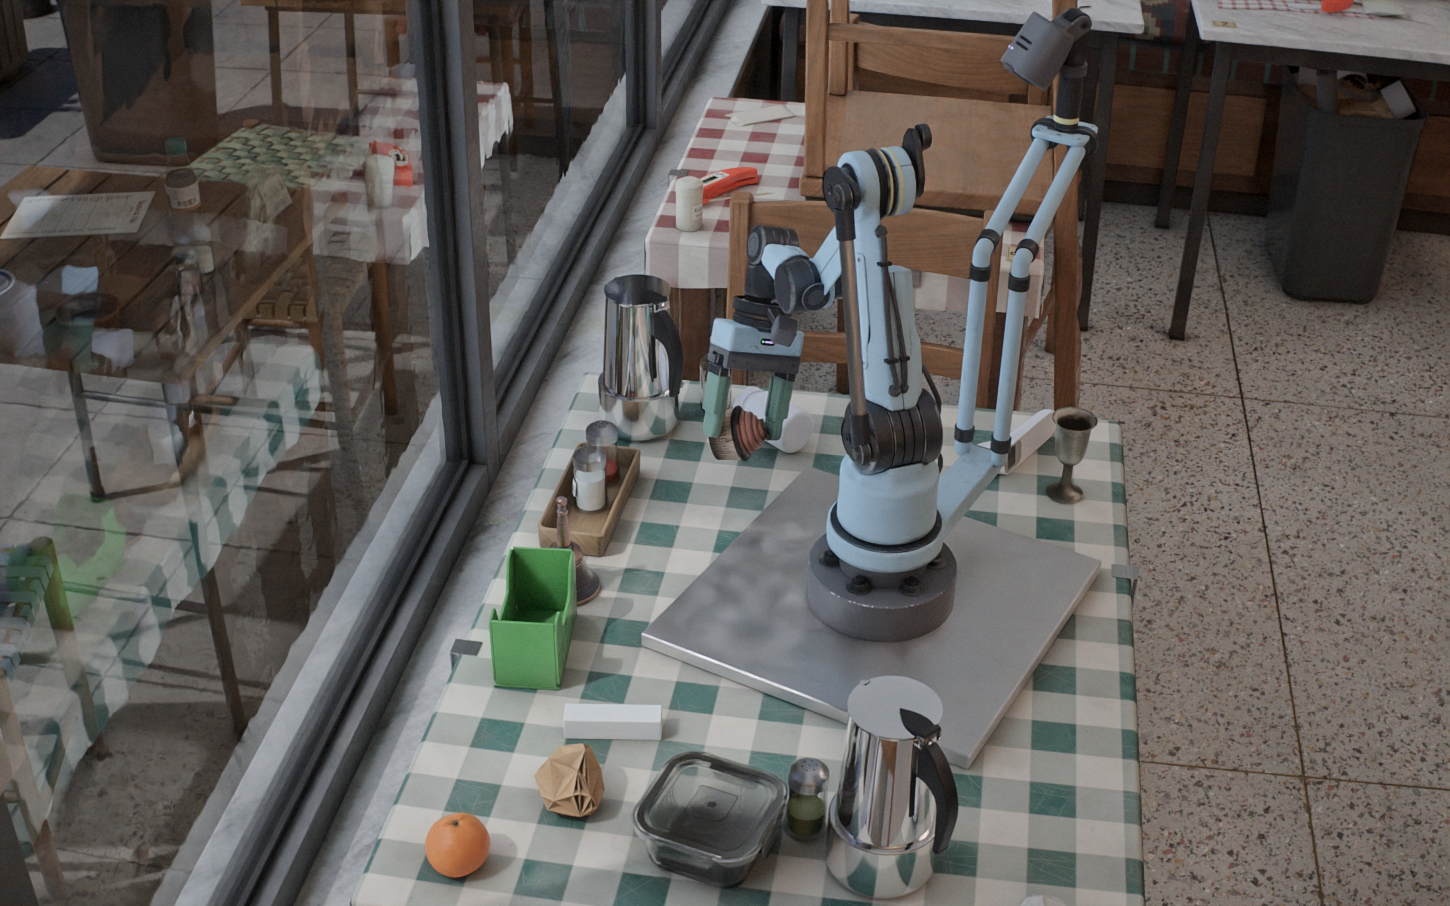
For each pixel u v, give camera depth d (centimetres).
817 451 215.0
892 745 144.0
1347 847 260.4
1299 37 350.8
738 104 311.1
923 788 147.5
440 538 231.7
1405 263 432.1
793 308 190.6
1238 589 316.2
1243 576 319.6
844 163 168.6
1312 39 350.4
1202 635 304.8
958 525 198.8
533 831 159.7
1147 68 430.5
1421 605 312.1
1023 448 212.6
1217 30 353.0
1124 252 433.4
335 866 187.9
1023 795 164.4
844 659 178.5
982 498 206.7
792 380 204.2
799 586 188.8
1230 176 444.8
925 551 178.5
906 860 150.0
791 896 153.3
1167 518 335.4
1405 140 386.0
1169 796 270.4
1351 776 273.8
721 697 176.1
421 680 214.8
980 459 194.3
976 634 182.1
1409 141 386.3
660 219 270.2
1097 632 185.4
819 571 183.6
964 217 250.2
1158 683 293.8
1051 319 384.7
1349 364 387.5
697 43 394.6
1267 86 430.4
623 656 181.4
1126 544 199.4
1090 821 161.4
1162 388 377.1
